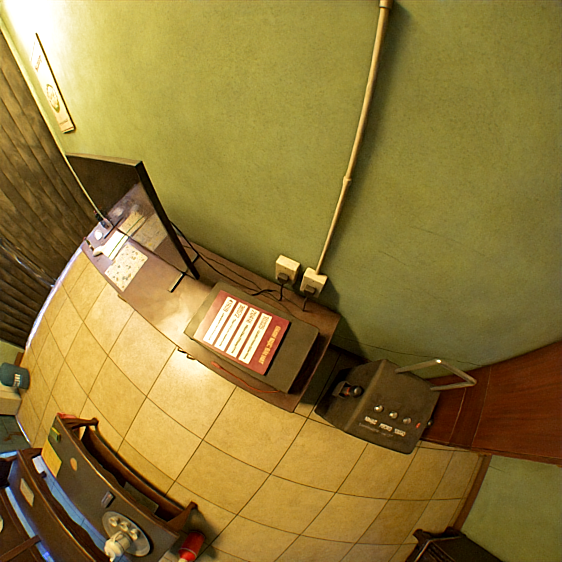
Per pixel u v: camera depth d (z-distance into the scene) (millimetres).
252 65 244
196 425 1041
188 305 852
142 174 391
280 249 698
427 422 526
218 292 805
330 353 1321
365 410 591
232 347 688
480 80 89
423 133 219
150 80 313
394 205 363
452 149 205
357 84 212
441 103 160
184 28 177
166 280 907
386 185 339
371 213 411
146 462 809
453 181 245
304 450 976
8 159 470
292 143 368
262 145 402
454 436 473
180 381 1192
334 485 804
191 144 481
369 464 872
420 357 823
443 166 239
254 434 1038
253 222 650
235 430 1046
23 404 659
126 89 348
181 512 546
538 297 215
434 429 639
